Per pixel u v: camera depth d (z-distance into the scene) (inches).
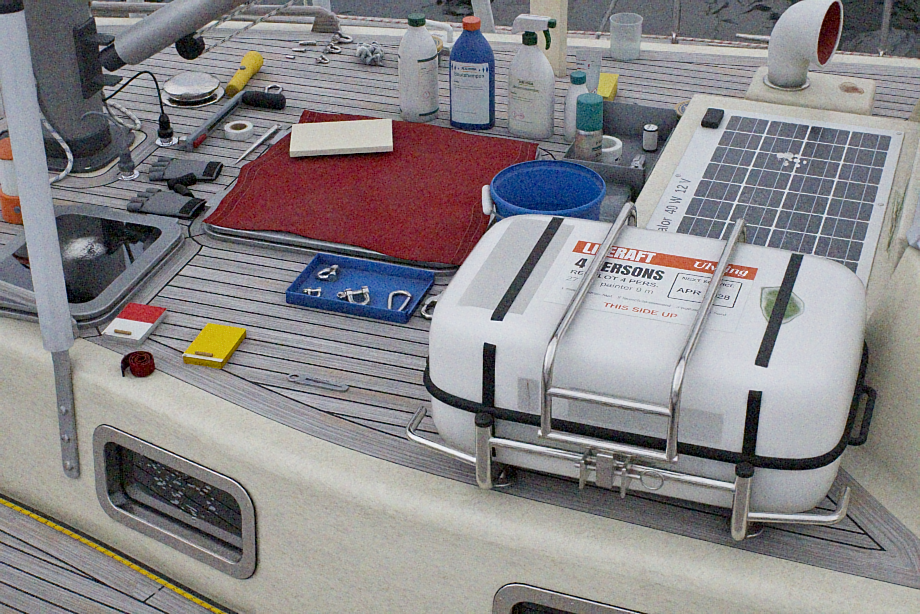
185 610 104.07
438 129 133.67
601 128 123.74
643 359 85.54
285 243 118.72
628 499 92.71
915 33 297.71
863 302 91.09
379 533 94.81
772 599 86.08
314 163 128.62
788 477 85.92
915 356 92.49
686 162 118.57
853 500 92.28
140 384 103.84
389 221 119.93
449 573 93.64
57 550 109.43
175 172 128.79
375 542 95.21
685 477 86.36
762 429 84.57
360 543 95.81
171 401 102.18
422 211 120.74
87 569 107.69
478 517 91.91
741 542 89.23
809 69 146.78
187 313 111.25
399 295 112.75
